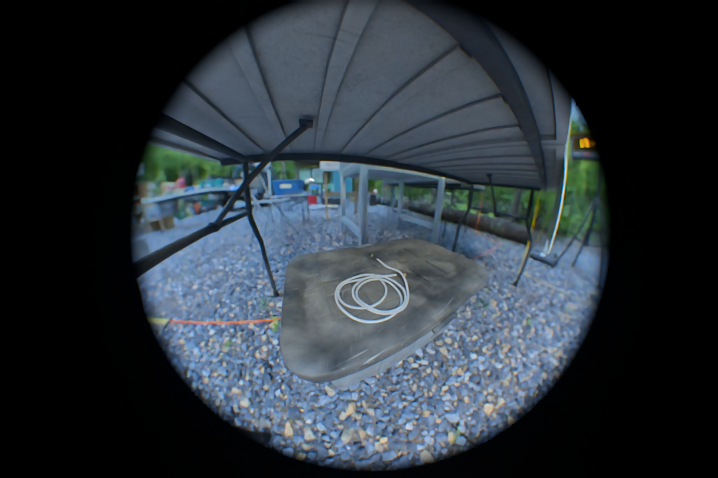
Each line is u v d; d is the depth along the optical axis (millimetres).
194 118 110
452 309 240
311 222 2245
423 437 126
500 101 116
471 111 168
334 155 555
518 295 569
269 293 624
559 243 1405
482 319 478
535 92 70
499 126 189
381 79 140
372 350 165
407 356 360
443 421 155
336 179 7226
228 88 93
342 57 94
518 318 421
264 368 270
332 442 119
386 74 129
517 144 212
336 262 425
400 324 213
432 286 323
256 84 105
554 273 671
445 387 248
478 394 196
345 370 135
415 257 483
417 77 123
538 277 687
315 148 461
